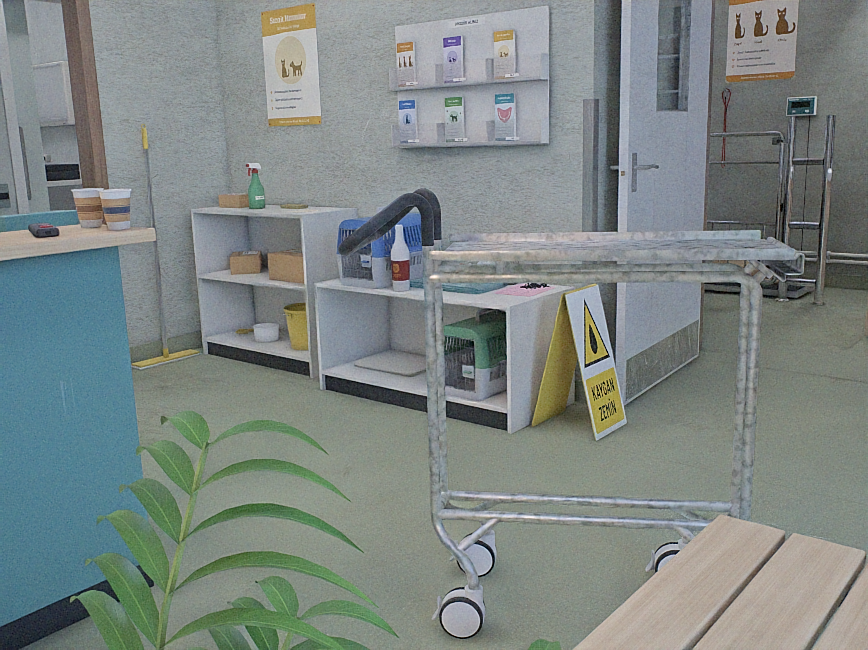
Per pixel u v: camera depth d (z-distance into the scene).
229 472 0.491
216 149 4.984
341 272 3.913
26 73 5.591
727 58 6.494
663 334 4.030
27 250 1.796
